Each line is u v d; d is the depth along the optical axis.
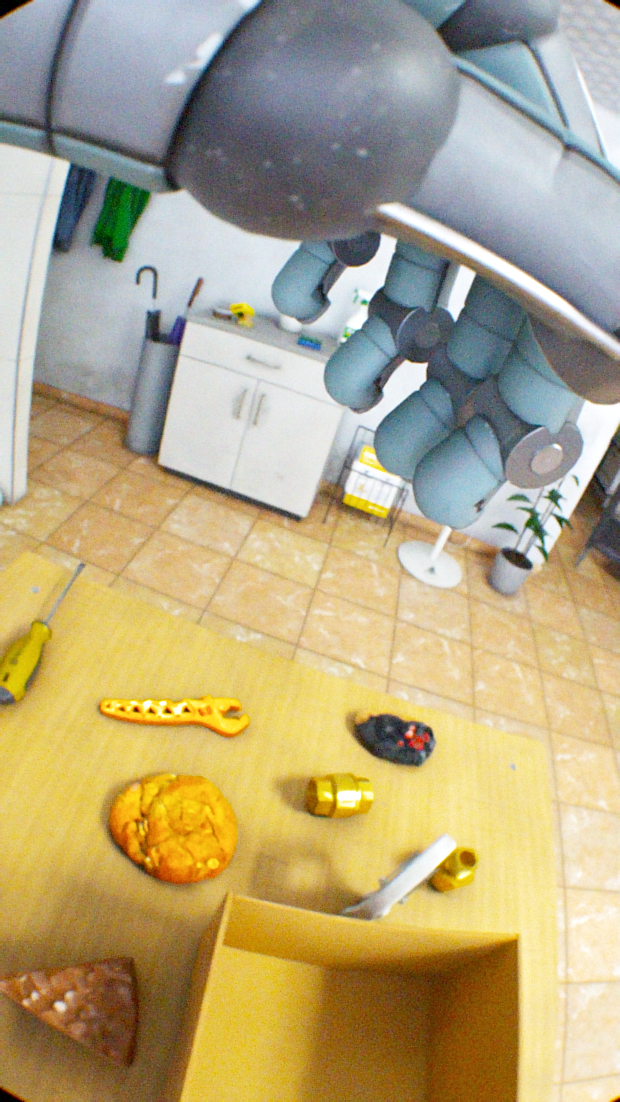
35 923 0.299
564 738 1.856
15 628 0.521
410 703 0.621
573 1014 0.941
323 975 0.336
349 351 0.127
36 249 1.421
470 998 0.286
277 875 0.407
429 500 0.104
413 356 0.126
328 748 0.536
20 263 1.438
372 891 0.395
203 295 2.369
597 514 3.993
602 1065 0.785
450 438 0.103
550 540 2.689
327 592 2.153
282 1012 0.300
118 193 1.994
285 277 0.123
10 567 0.587
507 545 2.754
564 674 2.180
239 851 0.416
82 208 2.163
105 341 2.563
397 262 0.113
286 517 2.500
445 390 0.115
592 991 1.005
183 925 0.344
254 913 0.279
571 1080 0.754
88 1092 0.199
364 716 0.567
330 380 0.131
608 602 2.850
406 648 2.024
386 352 0.125
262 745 0.516
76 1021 0.208
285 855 0.425
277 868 0.412
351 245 0.119
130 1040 0.212
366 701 0.605
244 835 0.430
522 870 0.464
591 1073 0.766
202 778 0.447
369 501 2.590
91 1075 0.212
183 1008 0.285
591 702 2.075
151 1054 0.244
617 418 2.289
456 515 0.104
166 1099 0.196
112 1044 0.205
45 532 1.903
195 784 0.431
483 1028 0.251
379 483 2.558
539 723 1.889
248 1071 0.251
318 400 2.142
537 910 0.425
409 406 0.120
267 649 1.808
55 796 0.396
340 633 1.983
